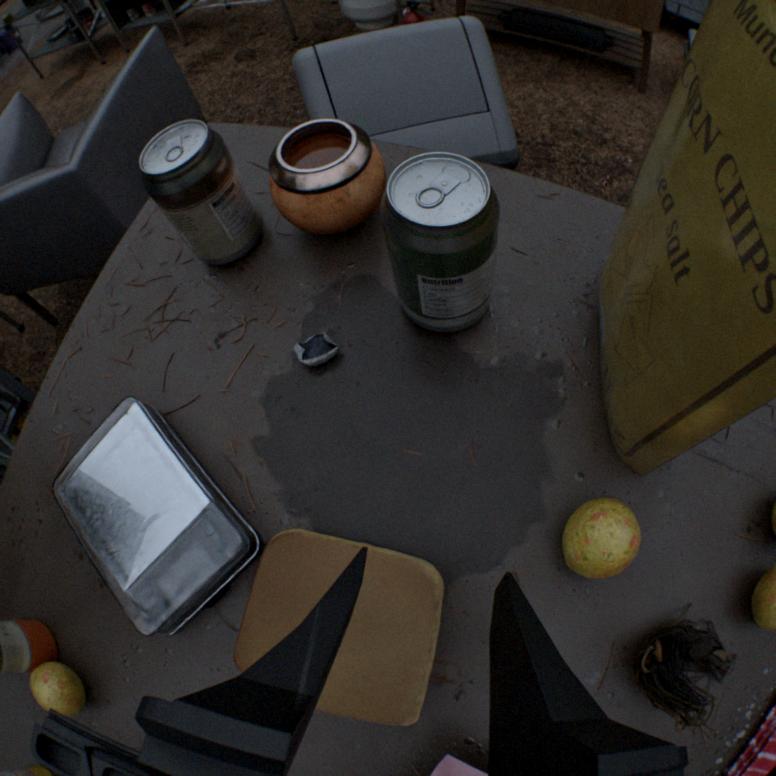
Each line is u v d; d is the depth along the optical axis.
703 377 0.182
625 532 0.247
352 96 0.754
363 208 0.352
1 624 0.266
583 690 0.099
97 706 0.290
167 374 0.379
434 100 0.766
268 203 0.424
